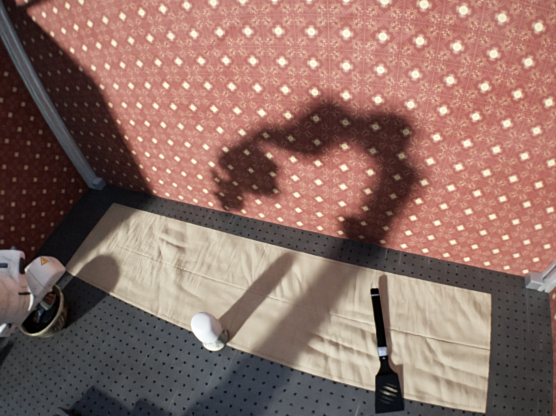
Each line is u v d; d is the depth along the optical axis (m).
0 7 0.612
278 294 0.806
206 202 1.014
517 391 0.553
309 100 0.602
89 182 1.151
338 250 0.876
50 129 0.956
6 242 0.859
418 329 0.698
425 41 0.435
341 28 0.471
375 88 0.532
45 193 0.990
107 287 0.864
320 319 0.749
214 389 0.658
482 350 0.634
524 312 0.675
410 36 0.439
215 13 0.518
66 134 0.993
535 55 0.371
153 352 0.726
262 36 0.528
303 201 0.841
